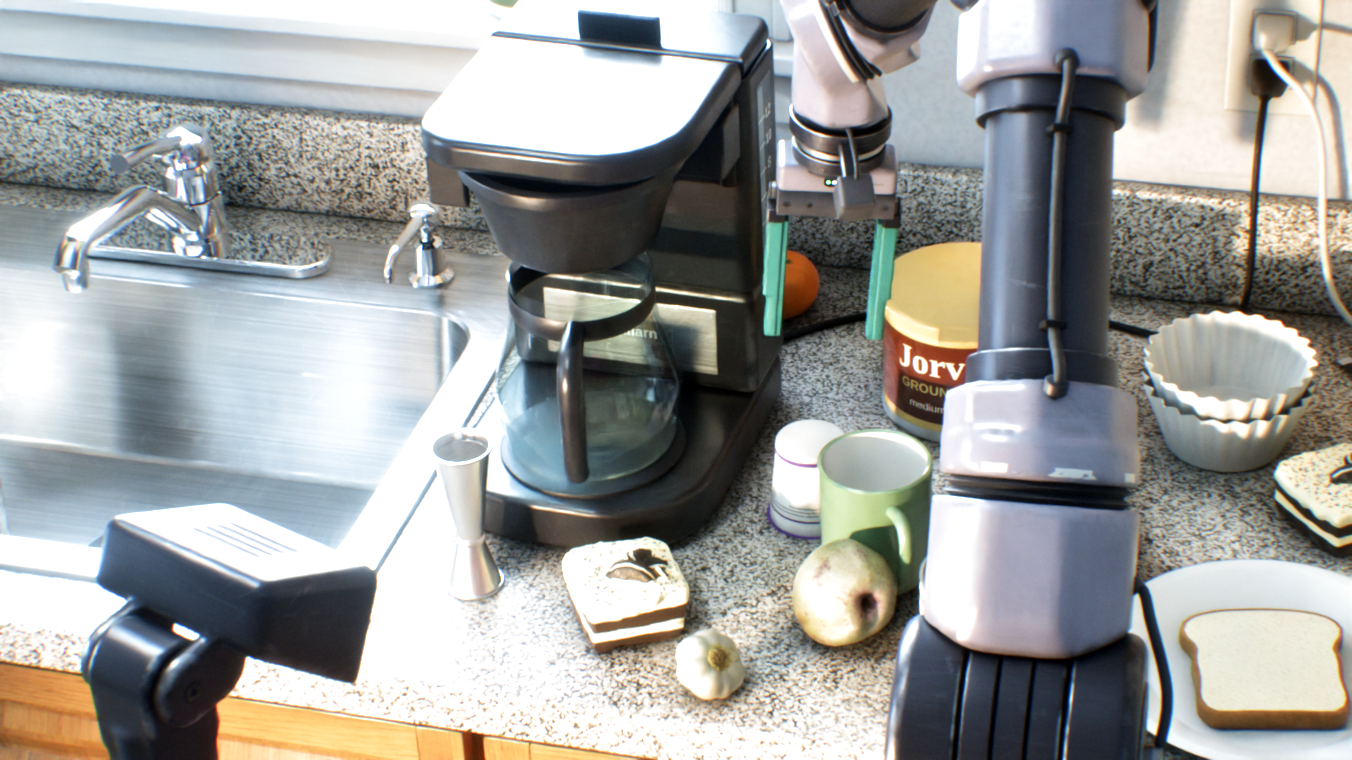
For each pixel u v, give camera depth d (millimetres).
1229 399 2181
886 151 1945
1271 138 2262
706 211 2094
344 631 1221
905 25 1801
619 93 1983
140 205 2327
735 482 2154
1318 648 1926
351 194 2511
